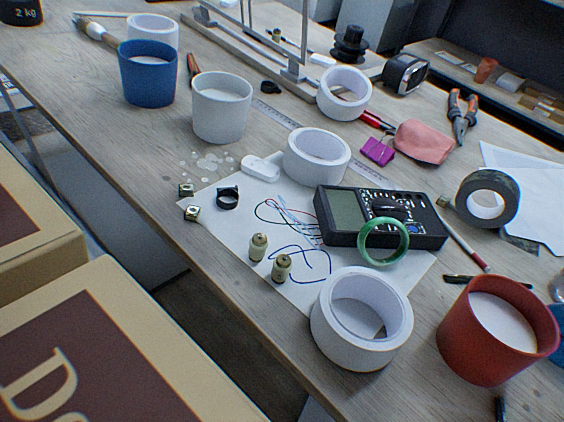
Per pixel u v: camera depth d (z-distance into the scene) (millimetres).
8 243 263
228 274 469
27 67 700
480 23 3388
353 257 528
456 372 434
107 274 201
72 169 1443
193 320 1138
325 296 416
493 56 3417
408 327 409
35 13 803
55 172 1415
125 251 1233
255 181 600
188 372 174
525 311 442
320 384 396
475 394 422
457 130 834
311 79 836
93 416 155
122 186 538
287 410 1013
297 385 1064
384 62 1012
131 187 540
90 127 616
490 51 3418
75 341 174
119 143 602
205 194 558
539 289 556
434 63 3082
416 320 476
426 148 738
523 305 442
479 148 820
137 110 674
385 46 3645
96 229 1271
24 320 177
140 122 651
